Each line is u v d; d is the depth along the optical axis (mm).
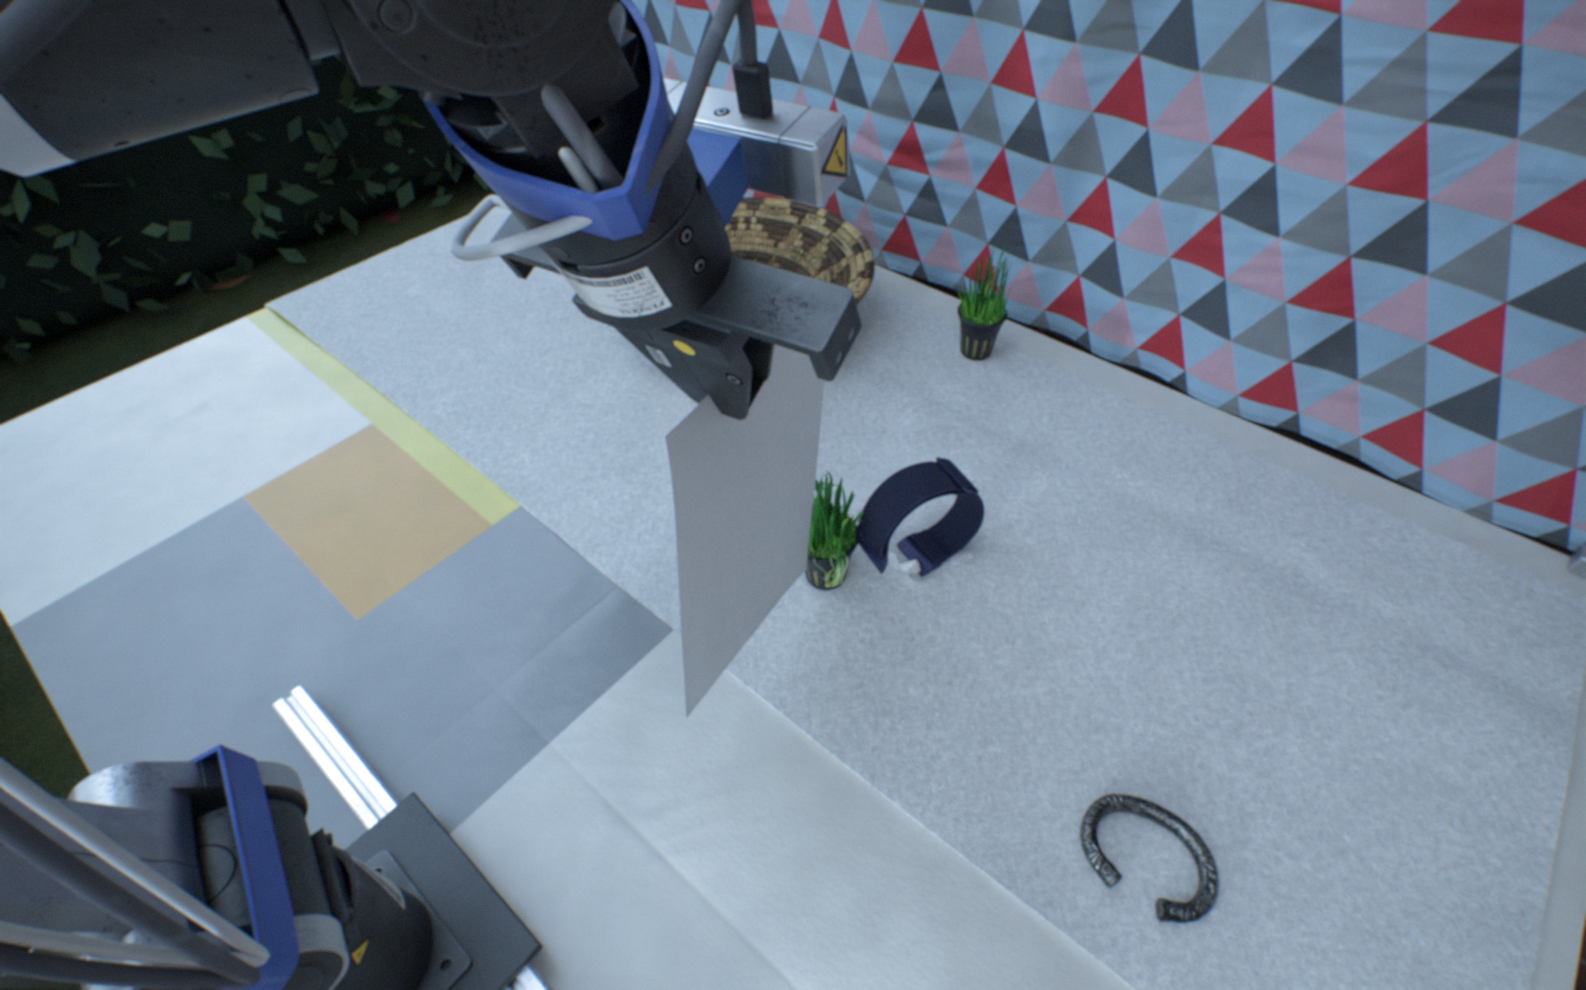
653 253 237
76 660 560
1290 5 538
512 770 502
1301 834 467
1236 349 696
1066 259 768
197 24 135
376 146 2484
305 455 705
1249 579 595
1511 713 517
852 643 562
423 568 615
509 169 200
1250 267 648
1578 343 536
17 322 2034
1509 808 477
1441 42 494
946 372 774
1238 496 657
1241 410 728
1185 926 434
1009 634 566
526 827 477
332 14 152
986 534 631
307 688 543
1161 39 600
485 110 190
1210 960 423
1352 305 622
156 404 756
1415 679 535
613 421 729
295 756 509
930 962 426
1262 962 422
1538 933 430
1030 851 462
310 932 294
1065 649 557
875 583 598
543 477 679
